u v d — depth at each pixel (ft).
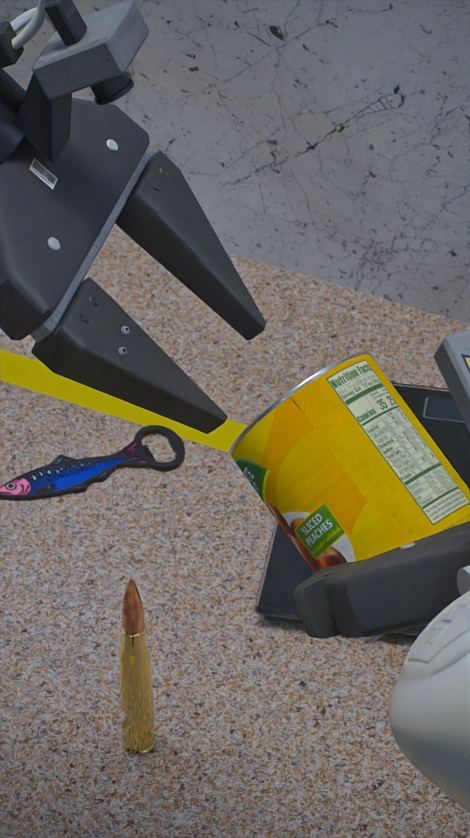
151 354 2.722
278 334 5.029
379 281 5.107
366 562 2.535
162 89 5.063
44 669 4.208
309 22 4.745
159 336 5.025
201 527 4.520
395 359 4.954
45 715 4.115
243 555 4.454
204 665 4.214
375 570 2.480
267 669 4.205
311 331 5.037
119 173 2.851
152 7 4.928
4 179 2.667
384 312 5.092
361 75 4.766
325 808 3.937
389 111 4.789
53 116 2.666
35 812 3.933
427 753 1.934
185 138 5.122
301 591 2.584
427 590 2.454
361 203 4.988
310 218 5.089
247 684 4.175
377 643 4.258
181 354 4.973
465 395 2.417
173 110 5.086
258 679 4.185
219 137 5.070
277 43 4.822
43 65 2.601
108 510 4.562
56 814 3.929
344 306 5.111
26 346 4.999
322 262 5.155
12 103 2.696
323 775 3.997
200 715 4.113
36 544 4.482
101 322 2.671
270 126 4.976
